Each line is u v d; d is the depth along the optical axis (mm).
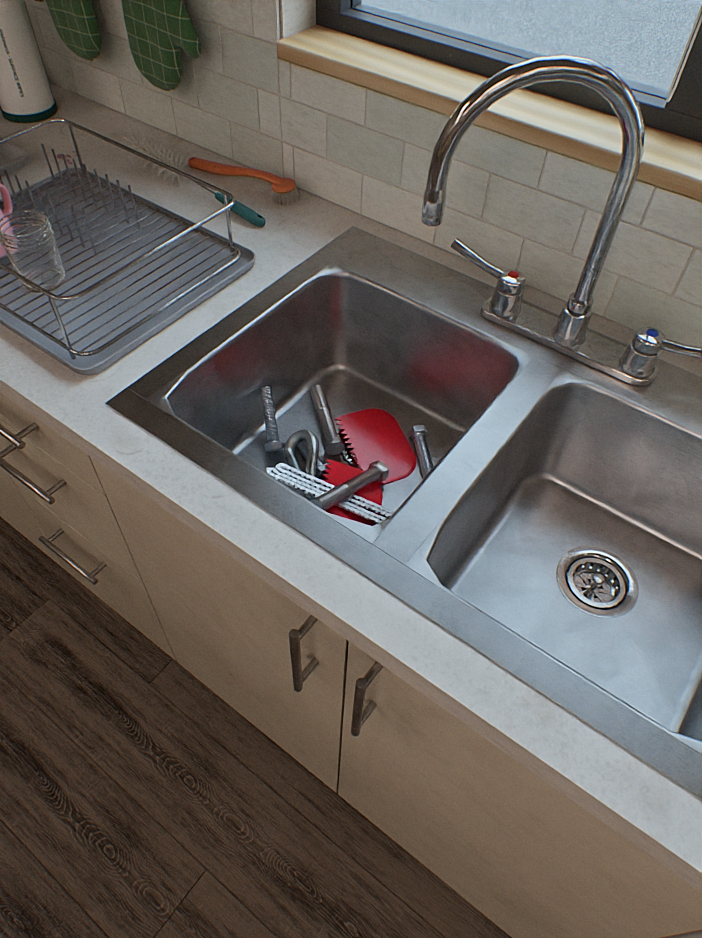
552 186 919
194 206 1163
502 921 1149
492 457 818
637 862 660
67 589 1698
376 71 969
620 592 937
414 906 1291
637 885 696
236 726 1496
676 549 975
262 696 1190
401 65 985
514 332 969
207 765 1442
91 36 1216
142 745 1465
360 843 1357
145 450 811
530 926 1057
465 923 1277
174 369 900
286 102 1105
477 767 764
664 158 825
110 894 1290
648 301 938
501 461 849
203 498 769
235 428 1057
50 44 1379
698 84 820
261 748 1468
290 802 1401
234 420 1044
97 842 1345
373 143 1052
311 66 1021
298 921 1271
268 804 1397
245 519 752
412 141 1007
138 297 992
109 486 956
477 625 676
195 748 1464
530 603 918
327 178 1153
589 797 586
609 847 679
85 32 1215
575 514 1013
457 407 1088
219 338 942
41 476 1169
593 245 833
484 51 963
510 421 857
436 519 757
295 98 1089
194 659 1350
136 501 922
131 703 1521
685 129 858
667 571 955
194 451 810
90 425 835
